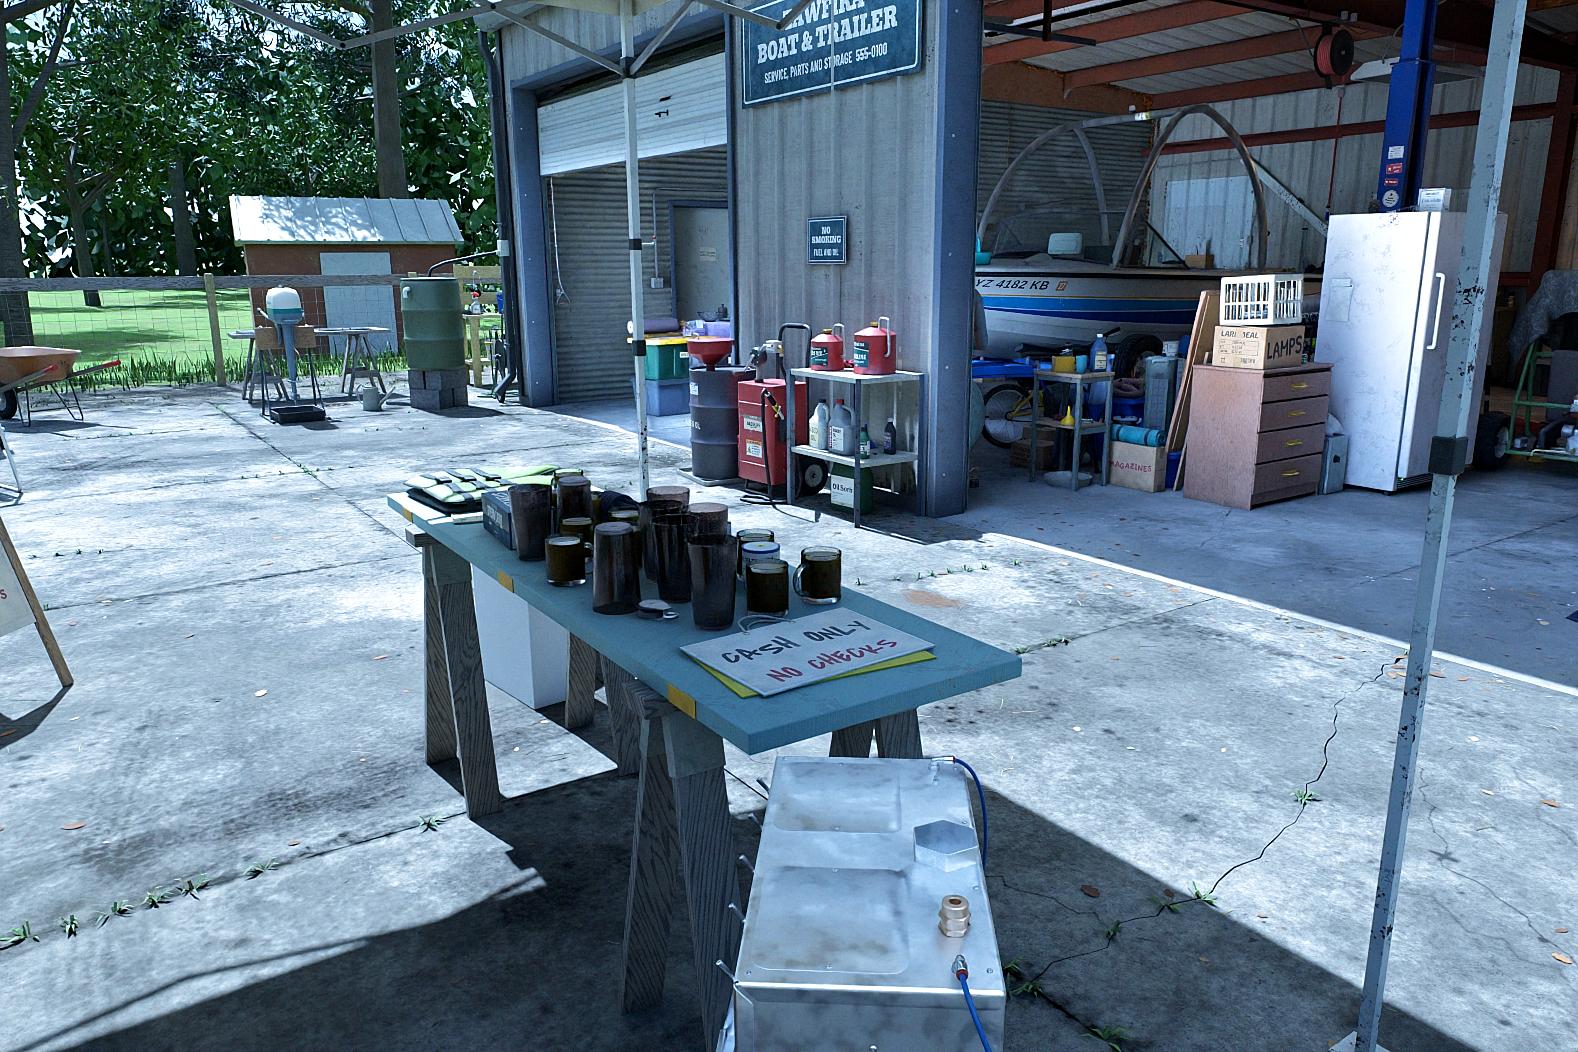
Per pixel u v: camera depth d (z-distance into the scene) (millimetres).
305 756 3285
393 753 3302
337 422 10185
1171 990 2213
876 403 6588
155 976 2274
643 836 1967
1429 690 3739
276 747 3347
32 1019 2146
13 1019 2146
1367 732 3411
